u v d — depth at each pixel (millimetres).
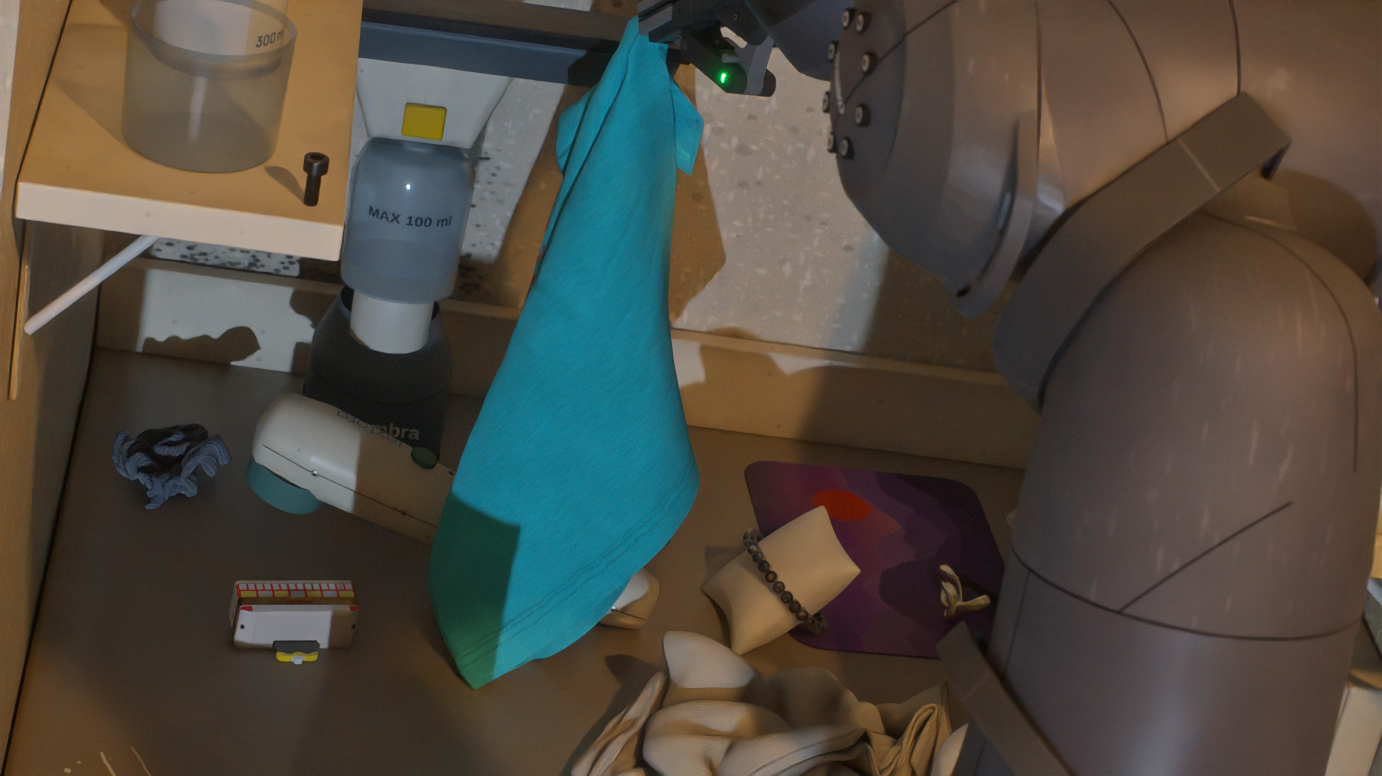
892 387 2090
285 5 1376
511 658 1779
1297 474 927
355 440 1809
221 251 2036
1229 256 937
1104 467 939
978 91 961
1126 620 939
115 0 1425
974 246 976
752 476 2047
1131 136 967
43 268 1486
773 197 2042
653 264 1724
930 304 2084
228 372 2045
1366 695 1528
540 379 1728
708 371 2076
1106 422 939
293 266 2044
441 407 1951
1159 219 953
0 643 1518
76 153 1278
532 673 1803
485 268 2053
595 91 1698
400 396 1916
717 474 2044
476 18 1795
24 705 1686
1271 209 974
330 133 1339
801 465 2072
